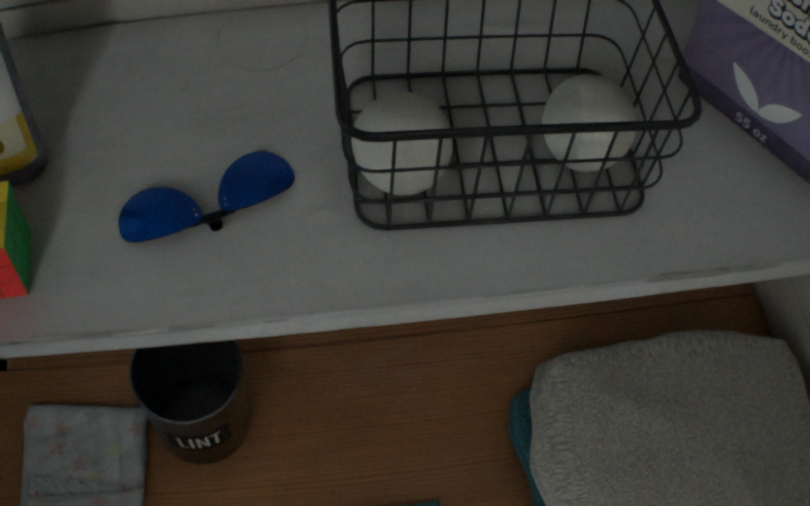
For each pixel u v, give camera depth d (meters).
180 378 1.038
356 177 0.653
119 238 0.619
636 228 0.642
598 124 0.547
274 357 1.081
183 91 0.699
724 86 0.692
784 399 0.942
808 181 0.673
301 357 1.083
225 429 0.942
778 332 1.108
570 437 0.913
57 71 0.709
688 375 0.958
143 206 0.623
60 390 1.039
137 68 0.713
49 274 0.599
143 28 0.740
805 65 0.613
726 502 0.869
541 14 0.767
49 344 0.575
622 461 0.895
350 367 1.078
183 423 0.888
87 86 0.700
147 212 0.619
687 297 1.152
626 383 0.948
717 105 0.710
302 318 0.592
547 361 1.002
